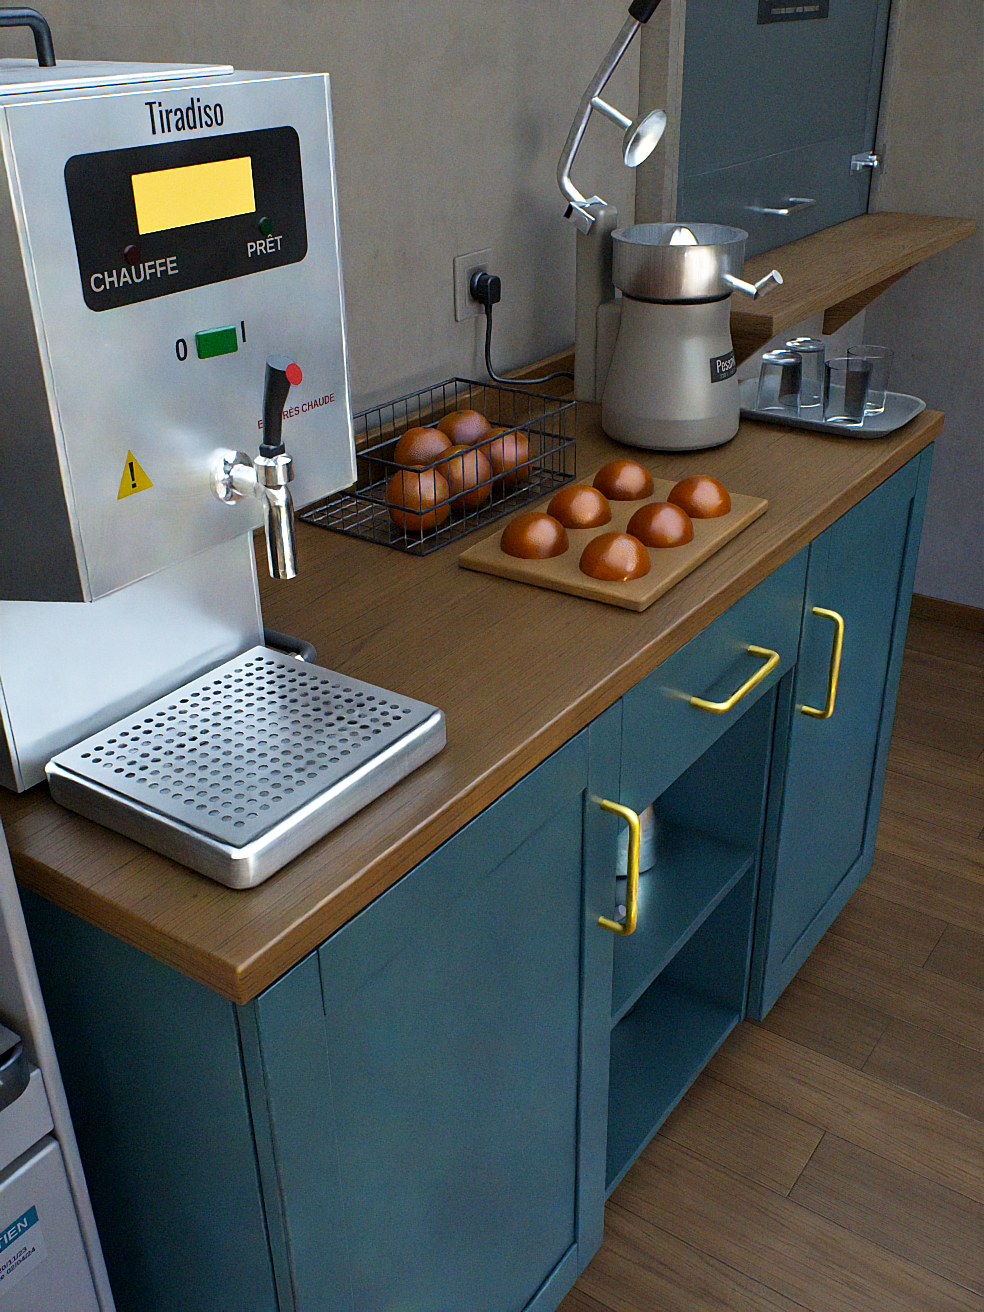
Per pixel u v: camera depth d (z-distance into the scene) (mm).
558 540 1363
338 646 1222
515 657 1196
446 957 1065
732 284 1612
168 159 795
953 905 2242
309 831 929
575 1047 1341
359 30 1448
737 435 1754
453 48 1586
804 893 1908
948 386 2973
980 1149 1780
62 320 763
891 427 1708
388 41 1490
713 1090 1881
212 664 1124
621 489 1500
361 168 1507
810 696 1668
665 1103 1725
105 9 1179
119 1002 971
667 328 1625
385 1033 1016
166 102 784
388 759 988
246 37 1320
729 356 1670
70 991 1012
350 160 1489
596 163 1915
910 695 2889
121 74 826
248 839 888
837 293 2162
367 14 1452
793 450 1696
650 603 1284
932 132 2781
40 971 1029
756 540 1432
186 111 797
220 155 828
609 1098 1734
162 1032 950
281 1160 930
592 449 1713
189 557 898
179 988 909
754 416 1799
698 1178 1745
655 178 1998
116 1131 1066
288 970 881
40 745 991
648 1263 1631
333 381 972
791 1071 1911
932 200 2835
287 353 924
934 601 3187
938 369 2971
